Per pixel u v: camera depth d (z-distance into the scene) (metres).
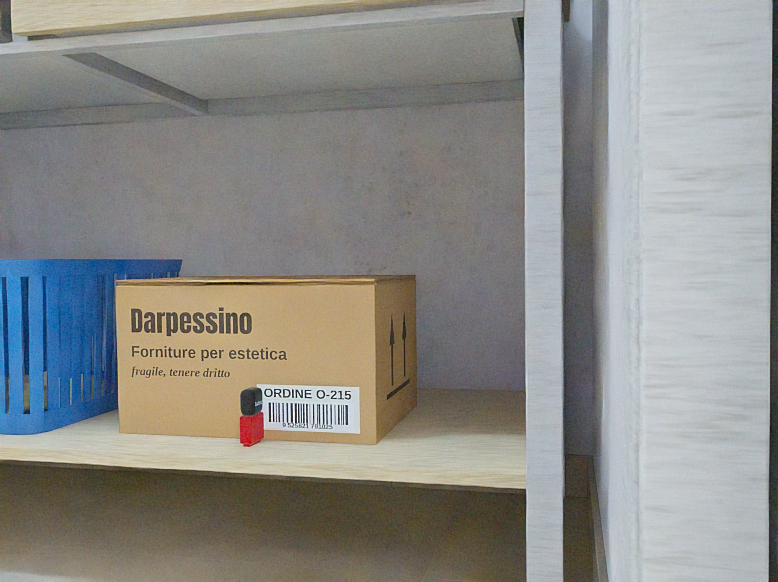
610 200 0.807
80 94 1.367
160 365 1.074
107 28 0.948
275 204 1.537
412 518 1.308
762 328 0.374
